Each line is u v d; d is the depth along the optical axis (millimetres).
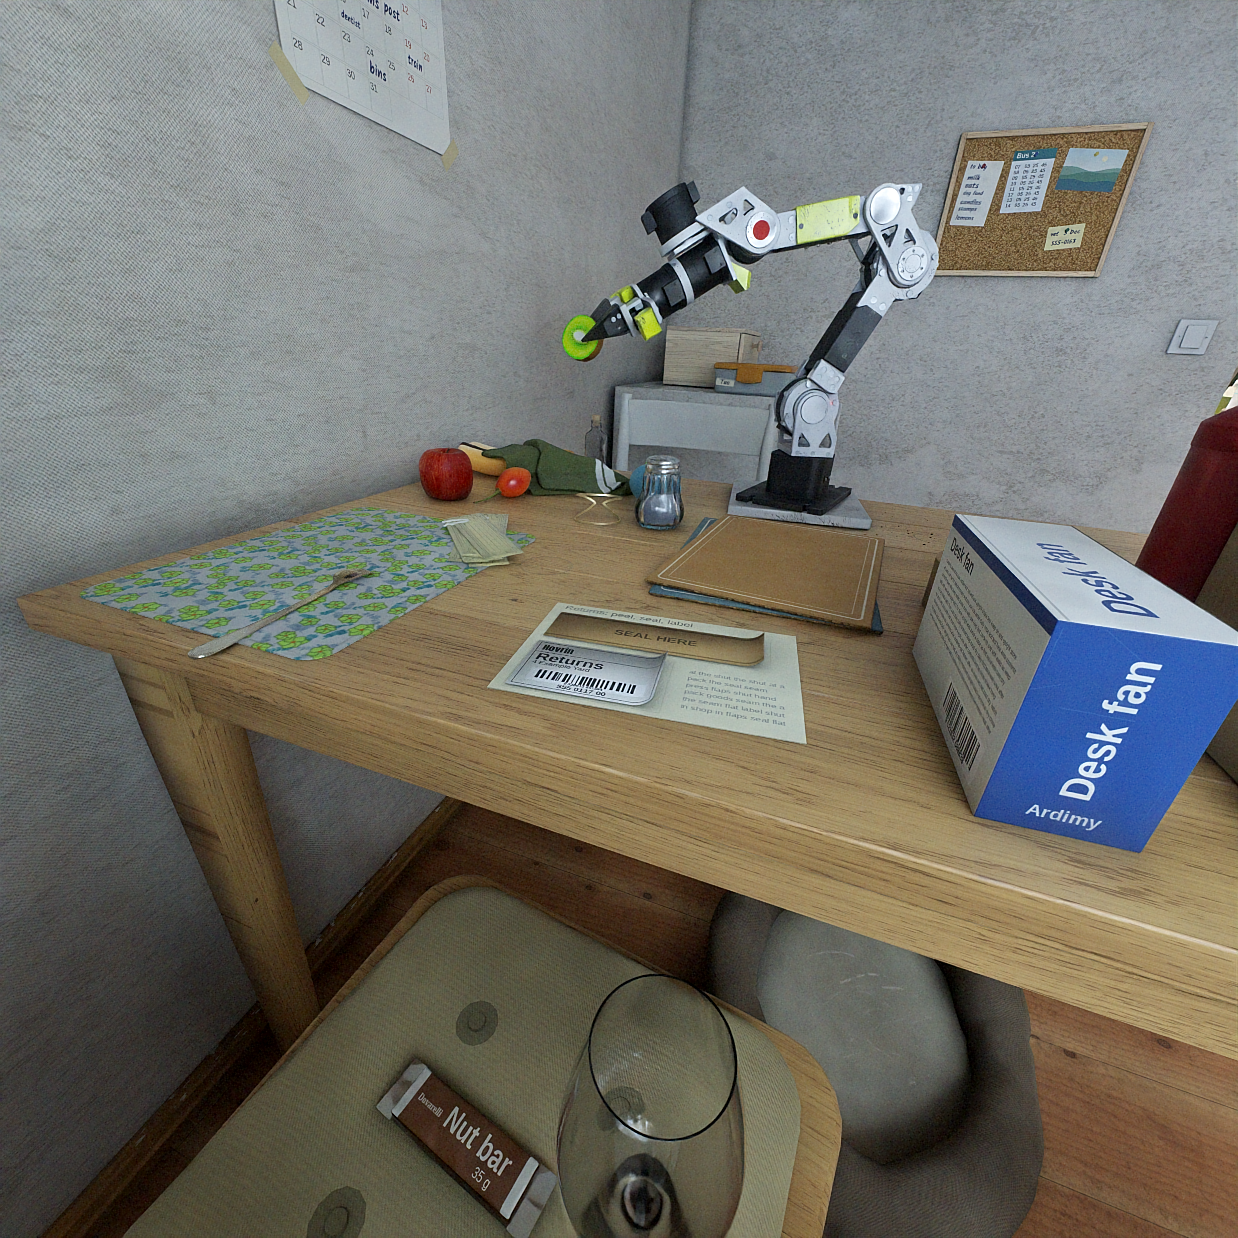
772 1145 373
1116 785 267
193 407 595
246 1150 358
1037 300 1659
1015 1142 666
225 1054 784
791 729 355
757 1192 352
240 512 665
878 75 1588
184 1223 328
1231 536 366
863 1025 858
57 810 549
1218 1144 780
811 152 1705
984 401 1799
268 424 677
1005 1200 611
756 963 849
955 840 280
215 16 545
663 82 1582
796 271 1836
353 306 758
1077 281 1613
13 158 438
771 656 440
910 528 799
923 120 1593
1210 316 1548
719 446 1231
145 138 513
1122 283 1583
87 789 570
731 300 1934
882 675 423
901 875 275
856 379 1897
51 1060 587
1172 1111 812
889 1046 830
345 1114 375
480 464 961
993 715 292
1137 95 1437
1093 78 1452
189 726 544
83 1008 607
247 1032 813
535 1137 369
